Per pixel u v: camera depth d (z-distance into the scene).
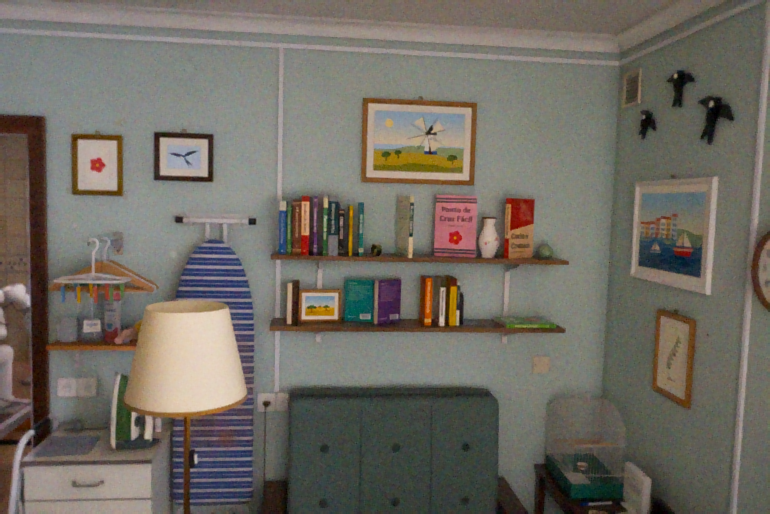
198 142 2.710
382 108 2.778
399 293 2.775
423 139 2.808
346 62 2.754
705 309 2.218
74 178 2.662
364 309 2.755
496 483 2.666
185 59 2.684
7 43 2.607
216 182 2.739
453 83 2.810
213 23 2.662
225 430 2.744
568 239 2.923
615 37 2.802
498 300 2.912
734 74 2.088
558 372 2.970
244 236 2.770
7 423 3.096
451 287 2.721
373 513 2.604
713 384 2.166
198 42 2.674
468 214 2.714
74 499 2.415
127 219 2.713
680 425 2.355
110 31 2.645
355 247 2.824
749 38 2.019
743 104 2.041
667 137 2.480
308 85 2.746
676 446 2.378
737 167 2.064
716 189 2.163
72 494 2.402
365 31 2.728
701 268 2.233
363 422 2.605
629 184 2.774
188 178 2.710
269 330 2.594
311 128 2.762
